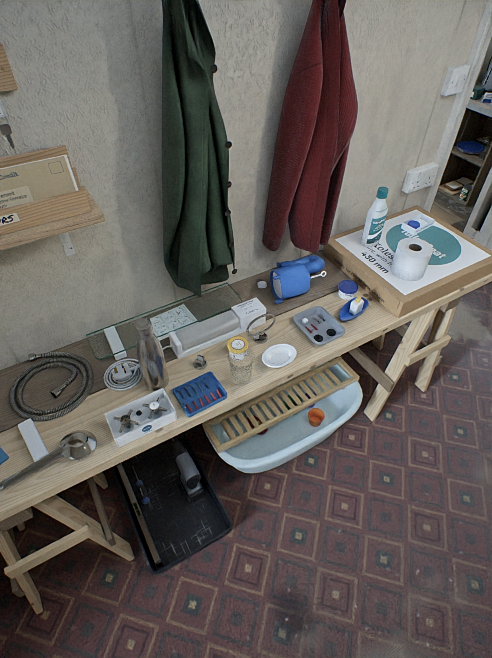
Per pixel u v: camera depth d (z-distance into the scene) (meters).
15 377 1.270
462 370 2.289
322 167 1.263
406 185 1.741
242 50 1.086
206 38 0.940
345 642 1.472
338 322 1.390
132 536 1.712
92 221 0.997
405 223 1.679
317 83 1.096
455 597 1.564
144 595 1.570
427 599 1.560
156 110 1.072
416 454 1.954
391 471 1.898
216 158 1.088
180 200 1.089
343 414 1.855
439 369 2.294
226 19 1.021
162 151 1.071
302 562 1.645
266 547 1.683
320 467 1.912
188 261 1.230
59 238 1.155
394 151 1.606
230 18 1.024
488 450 1.967
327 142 1.213
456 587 1.586
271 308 1.473
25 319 1.260
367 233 1.552
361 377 2.258
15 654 1.451
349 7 1.158
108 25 0.910
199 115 0.988
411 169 1.717
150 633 1.491
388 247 1.594
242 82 1.139
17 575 1.249
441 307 1.616
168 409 1.190
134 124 1.066
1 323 1.229
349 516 1.764
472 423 2.065
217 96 1.128
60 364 1.288
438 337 1.856
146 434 1.137
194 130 0.999
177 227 1.252
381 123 1.484
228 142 1.054
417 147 1.658
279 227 1.416
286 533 1.719
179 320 1.431
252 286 1.553
